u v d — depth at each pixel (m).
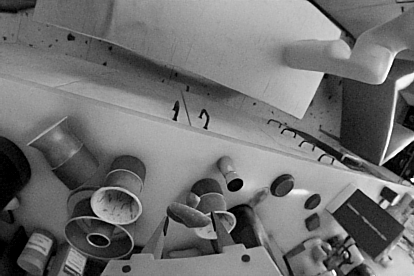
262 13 0.483
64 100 0.315
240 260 0.100
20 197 0.363
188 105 0.768
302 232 0.741
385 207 0.969
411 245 1.425
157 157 0.417
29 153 0.331
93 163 0.332
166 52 0.471
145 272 0.090
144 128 0.382
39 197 0.379
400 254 1.240
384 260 1.067
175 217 0.190
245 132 0.694
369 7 0.829
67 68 0.610
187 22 0.452
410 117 1.861
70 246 0.443
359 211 0.582
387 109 0.876
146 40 0.446
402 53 1.032
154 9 0.419
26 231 0.409
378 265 1.049
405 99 1.825
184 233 0.546
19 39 0.807
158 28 0.441
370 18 0.924
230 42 0.500
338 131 1.785
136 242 0.519
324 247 0.815
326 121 1.680
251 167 0.496
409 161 1.772
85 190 0.396
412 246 1.407
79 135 0.351
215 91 1.302
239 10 0.467
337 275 0.908
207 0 0.439
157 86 0.936
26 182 0.332
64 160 0.281
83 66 0.752
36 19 0.337
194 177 0.464
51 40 0.888
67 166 0.283
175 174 0.447
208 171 0.467
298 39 0.540
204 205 0.396
